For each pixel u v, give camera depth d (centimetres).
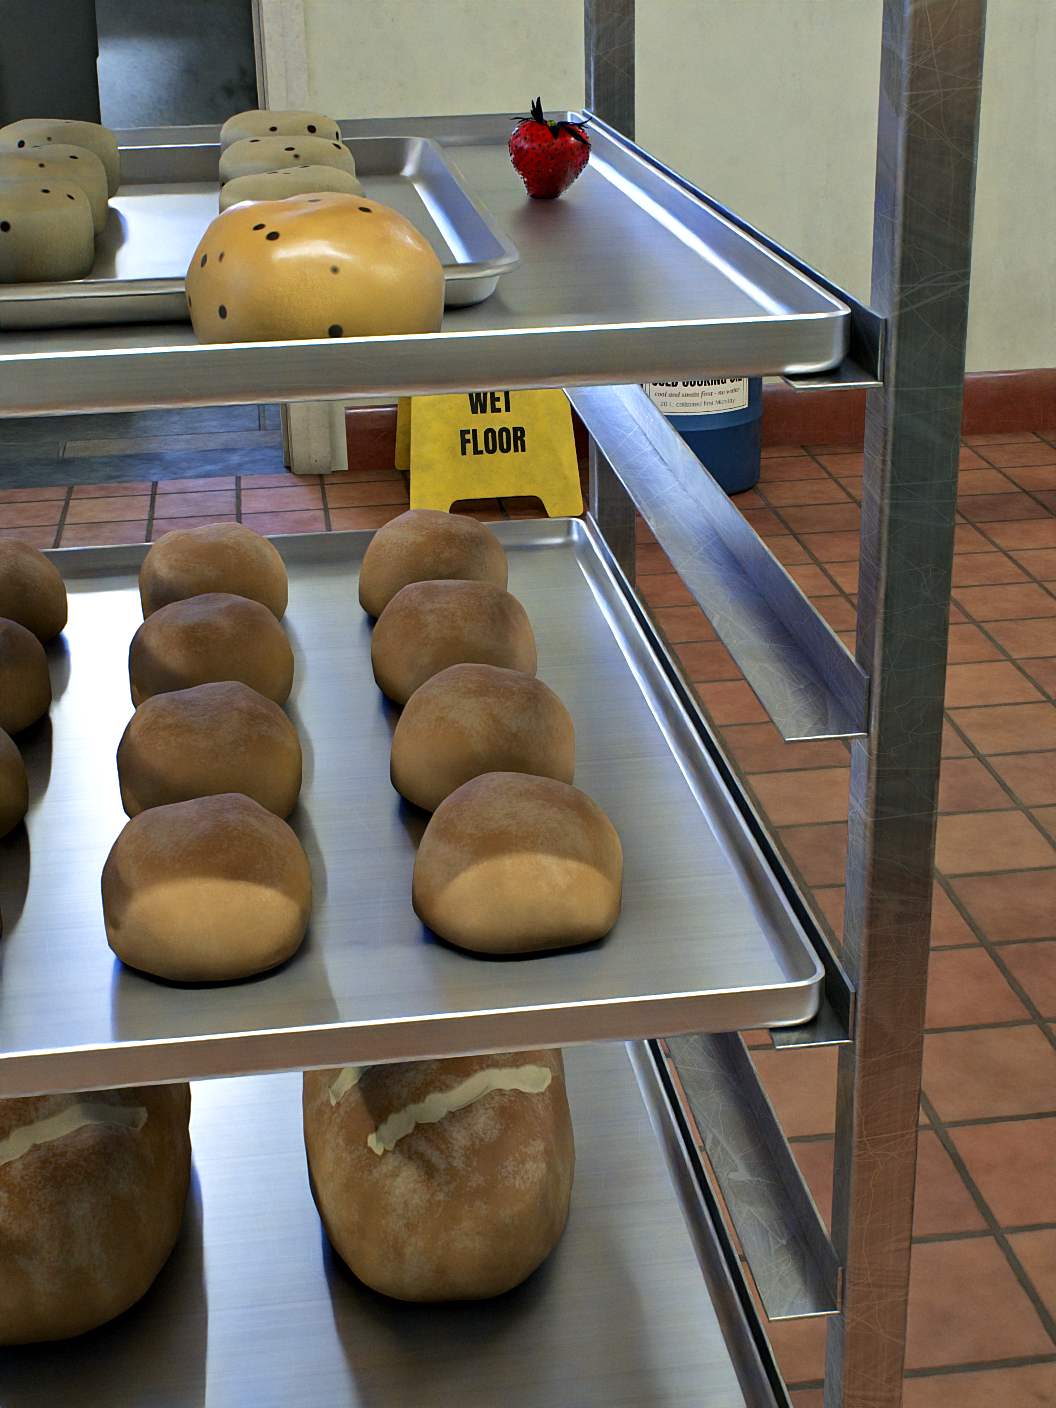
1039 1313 157.6
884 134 60.9
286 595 110.3
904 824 68.3
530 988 74.7
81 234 74.6
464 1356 91.2
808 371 63.3
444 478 345.3
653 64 359.2
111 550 119.3
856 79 364.8
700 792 89.7
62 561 119.1
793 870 226.7
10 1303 89.1
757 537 80.2
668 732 95.9
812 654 72.8
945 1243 165.7
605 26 110.9
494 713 86.9
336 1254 98.0
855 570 320.1
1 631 96.9
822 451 383.6
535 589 115.3
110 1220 91.2
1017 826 235.6
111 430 409.7
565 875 75.7
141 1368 90.9
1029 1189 172.1
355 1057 70.2
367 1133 93.8
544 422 346.2
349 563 120.3
